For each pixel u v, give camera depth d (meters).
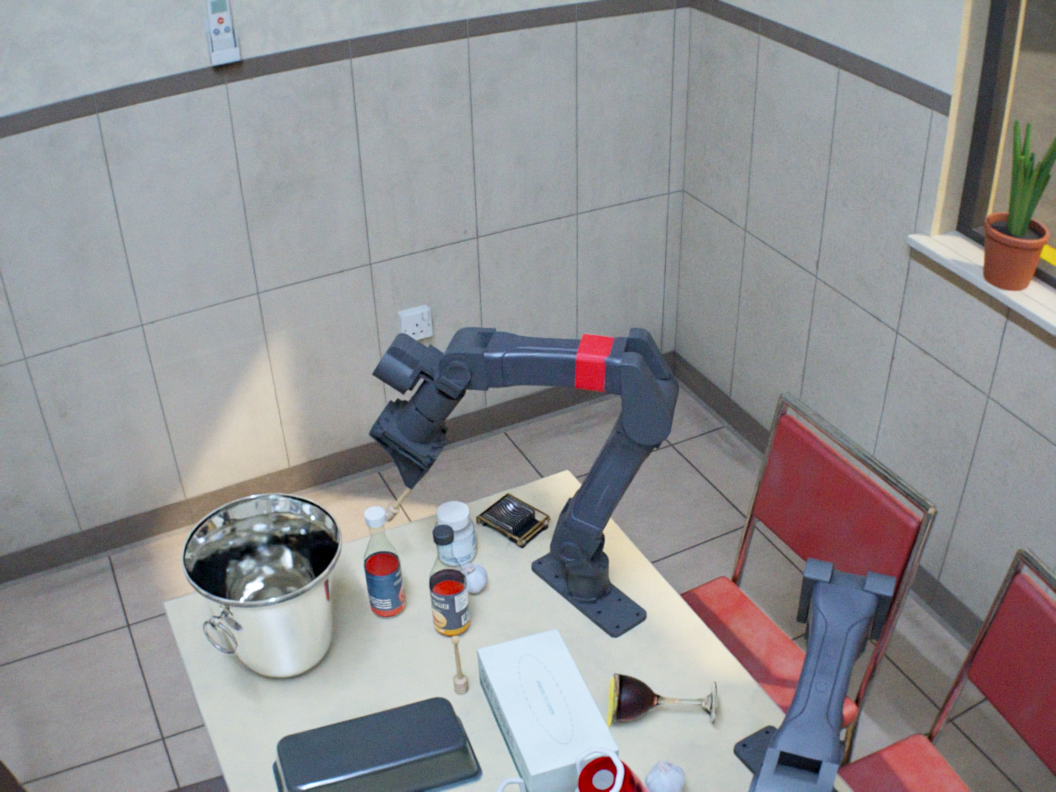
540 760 1.317
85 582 2.751
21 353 2.437
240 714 1.467
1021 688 1.522
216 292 2.608
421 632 1.598
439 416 1.494
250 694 1.498
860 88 2.313
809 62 2.440
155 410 2.694
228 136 2.414
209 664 1.544
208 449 2.829
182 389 2.701
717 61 2.766
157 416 2.705
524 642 1.482
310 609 1.430
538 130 2.790
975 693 2.381
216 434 2.817
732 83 2.739
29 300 2.381
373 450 3.088
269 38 2.335
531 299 3.069
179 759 2.286
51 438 2.589
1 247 2.283
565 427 3.281
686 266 3.221
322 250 2.686
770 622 1.979
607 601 1.628
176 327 2.604
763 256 2.853
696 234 3.119
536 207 2.914
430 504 3.002
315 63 2.418
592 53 2.738
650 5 2.737
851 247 2.516
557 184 2.906
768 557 2.795
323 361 2.858
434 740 1.351
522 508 1.788
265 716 1.465
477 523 1.779
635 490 3.033
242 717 1.463
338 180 2.606
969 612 2.471
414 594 1.663
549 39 2.661
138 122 2.293
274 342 2.758
